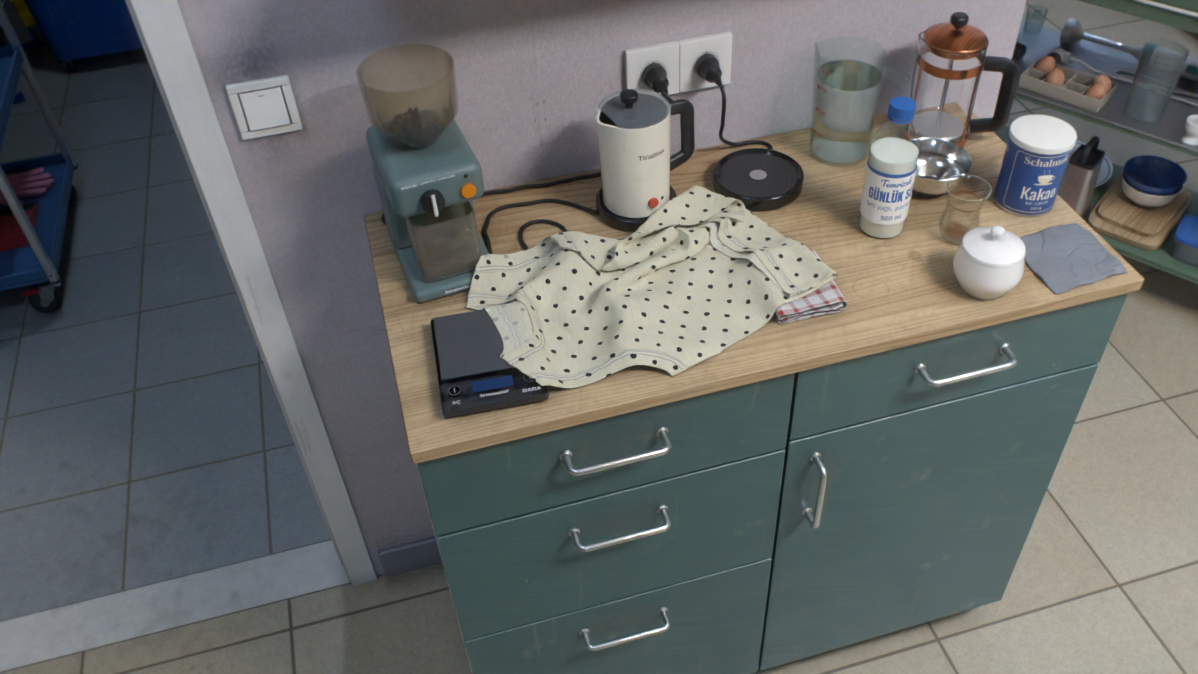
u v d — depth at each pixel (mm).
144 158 3325
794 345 1319
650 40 1499
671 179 1589
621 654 1690
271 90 1381
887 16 1586
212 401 2536
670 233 1448
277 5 1315
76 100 3606
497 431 1233
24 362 2660
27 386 2596
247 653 2038
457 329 1328
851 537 1646
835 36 1584
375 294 1667
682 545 1525
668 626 1608
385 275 1448
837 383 1370
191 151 1401
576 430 1286
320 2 1328
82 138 3425
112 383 2593
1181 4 2175
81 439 2461
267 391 2554
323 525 2256
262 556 2204
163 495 2331
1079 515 2204
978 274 1331
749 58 1567
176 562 2199
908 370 1395
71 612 2119
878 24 1591
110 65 3778
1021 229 1472
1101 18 3769
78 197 3182
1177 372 2491
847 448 1477
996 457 1608
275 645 2049
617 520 1437
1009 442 1589
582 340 1336
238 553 2210
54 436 2471
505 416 1249
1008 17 1651
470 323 1335
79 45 3650
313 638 2057
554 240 1437
